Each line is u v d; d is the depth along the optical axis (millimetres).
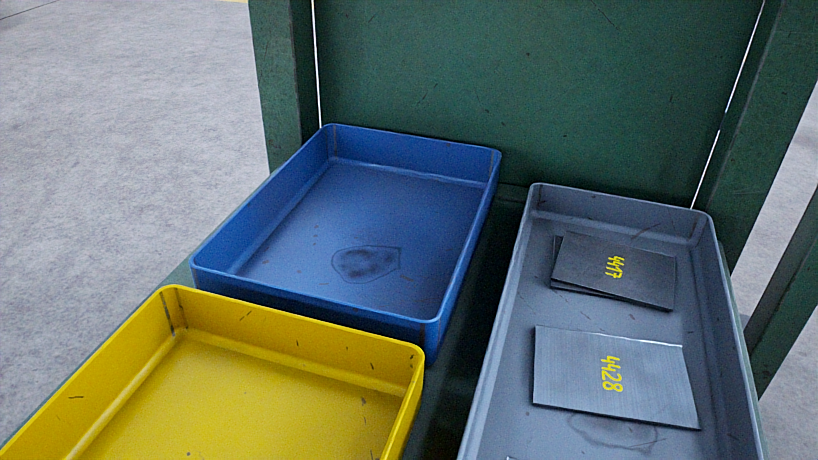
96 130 1208
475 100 606
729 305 418
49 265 836
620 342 429
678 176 585
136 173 1062
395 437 313
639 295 470
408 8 572
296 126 633
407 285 482
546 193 561
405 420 333
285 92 612
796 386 683
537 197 566
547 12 534
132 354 384
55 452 329
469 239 461
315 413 375
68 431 337
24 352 696
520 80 580
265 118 639
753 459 319
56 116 1264
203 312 412
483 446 358
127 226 923
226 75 1486
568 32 539
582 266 500
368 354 382
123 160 1102
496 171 561
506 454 354
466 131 630
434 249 524
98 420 360
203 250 445
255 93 1389
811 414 649
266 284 410
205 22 1887
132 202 981
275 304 418
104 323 742
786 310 544
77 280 810
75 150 1133
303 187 600
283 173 552
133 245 882
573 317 456
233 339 419
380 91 634
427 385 402
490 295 481
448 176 624
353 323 404
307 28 599
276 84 610
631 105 560
